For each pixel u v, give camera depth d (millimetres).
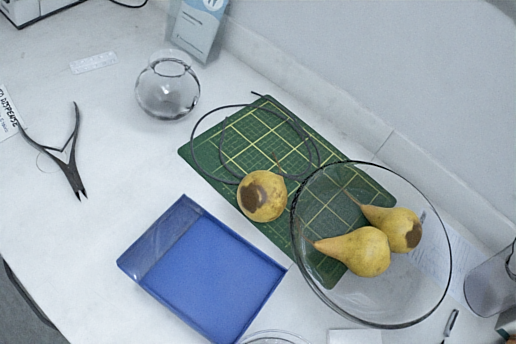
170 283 417
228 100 636
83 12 704
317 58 621
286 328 425
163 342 381
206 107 614
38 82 559
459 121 518
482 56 440
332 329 436
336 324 442
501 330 468
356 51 567
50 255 403
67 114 535
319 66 628
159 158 530
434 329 464
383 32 519
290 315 437
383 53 539
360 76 589
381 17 506
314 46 611
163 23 735
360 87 601
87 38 654
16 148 475
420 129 572
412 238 474
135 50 662
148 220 468
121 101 577
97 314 379
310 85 645
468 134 519
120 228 450
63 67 593
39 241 408
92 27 679
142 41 683
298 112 661
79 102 555
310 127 641
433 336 457
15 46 599
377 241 440
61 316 364
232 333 399
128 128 548
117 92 587
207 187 521
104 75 604
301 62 639
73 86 572
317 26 584
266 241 492
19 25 617
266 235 494
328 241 465
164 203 488
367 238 443
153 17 742
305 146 611
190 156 542
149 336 381
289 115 642
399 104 572
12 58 578
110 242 436
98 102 565
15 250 391
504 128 473
